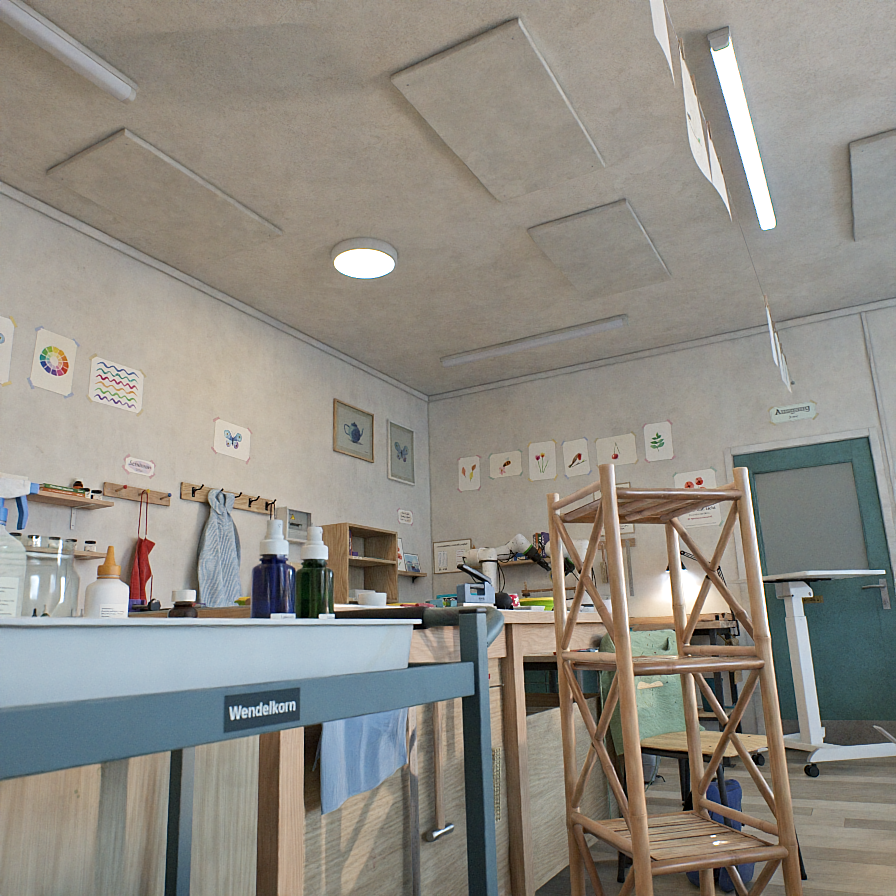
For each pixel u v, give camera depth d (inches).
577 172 137.46
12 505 129.19
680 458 219.01
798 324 209.24
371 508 226.76
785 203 152.01
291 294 185.17
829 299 198.31
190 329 172.39
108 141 124.36
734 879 61.27
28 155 128.54
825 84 118.16
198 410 170.92
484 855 27.12
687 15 103.95
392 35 105.93
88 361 147.05
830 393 202.13
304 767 50.57
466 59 109.20
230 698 17.78
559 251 166.10
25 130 122.21
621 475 226.90
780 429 206.74
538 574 233.80
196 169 134.58
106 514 145.57
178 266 169.20
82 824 33.35
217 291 180.95
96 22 101.36
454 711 69.34
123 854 34.89
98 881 33.57
